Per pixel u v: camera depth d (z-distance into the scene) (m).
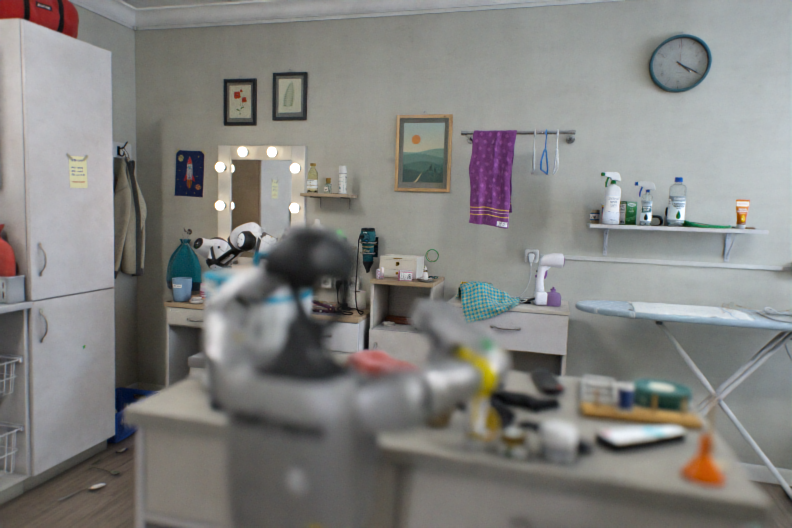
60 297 2.724
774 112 2.885
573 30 3.106
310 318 0.852
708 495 0.936
